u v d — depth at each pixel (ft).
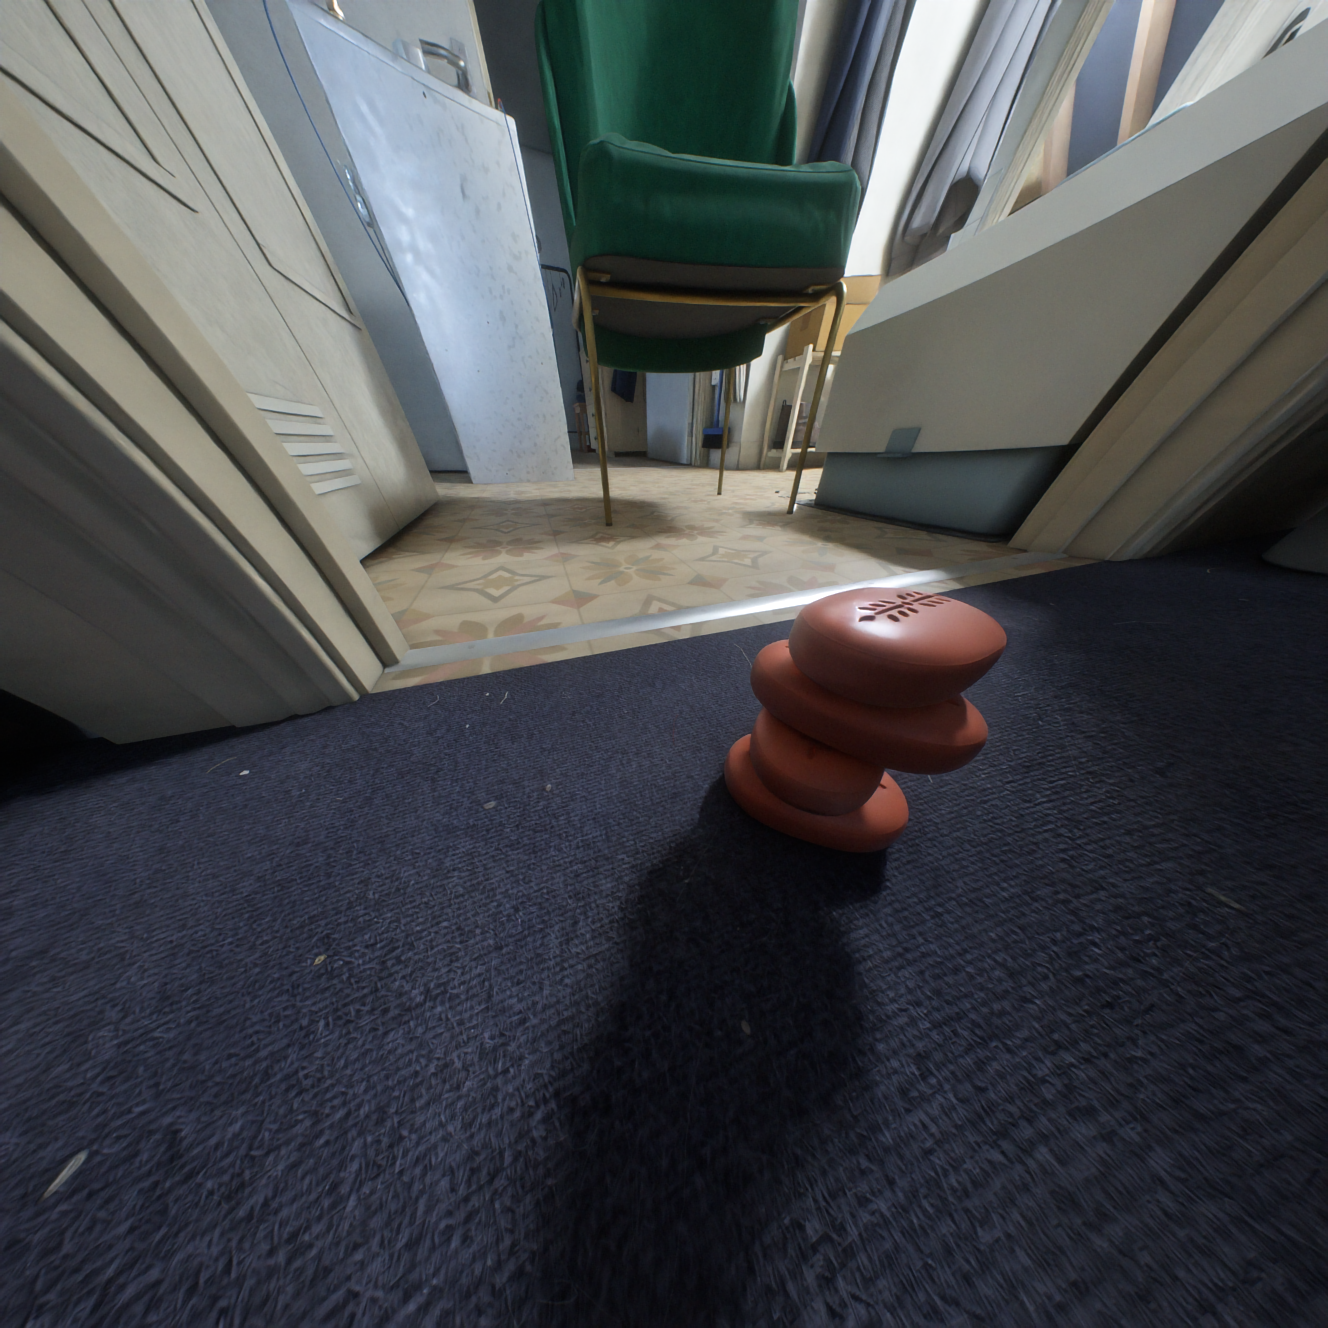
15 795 0.716
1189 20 10.252
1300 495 1.736
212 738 0.805
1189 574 1.511
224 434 0.711
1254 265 1.439
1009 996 0.447
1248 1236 0.369
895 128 5.110
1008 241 2.008
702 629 1.216
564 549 2.101
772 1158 0.356
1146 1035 0.440
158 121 1.561
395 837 0.597
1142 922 0.521
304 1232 0.350
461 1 4.335
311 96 4.316
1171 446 1.546
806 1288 0.323
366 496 1.977
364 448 2.122
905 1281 0.329
